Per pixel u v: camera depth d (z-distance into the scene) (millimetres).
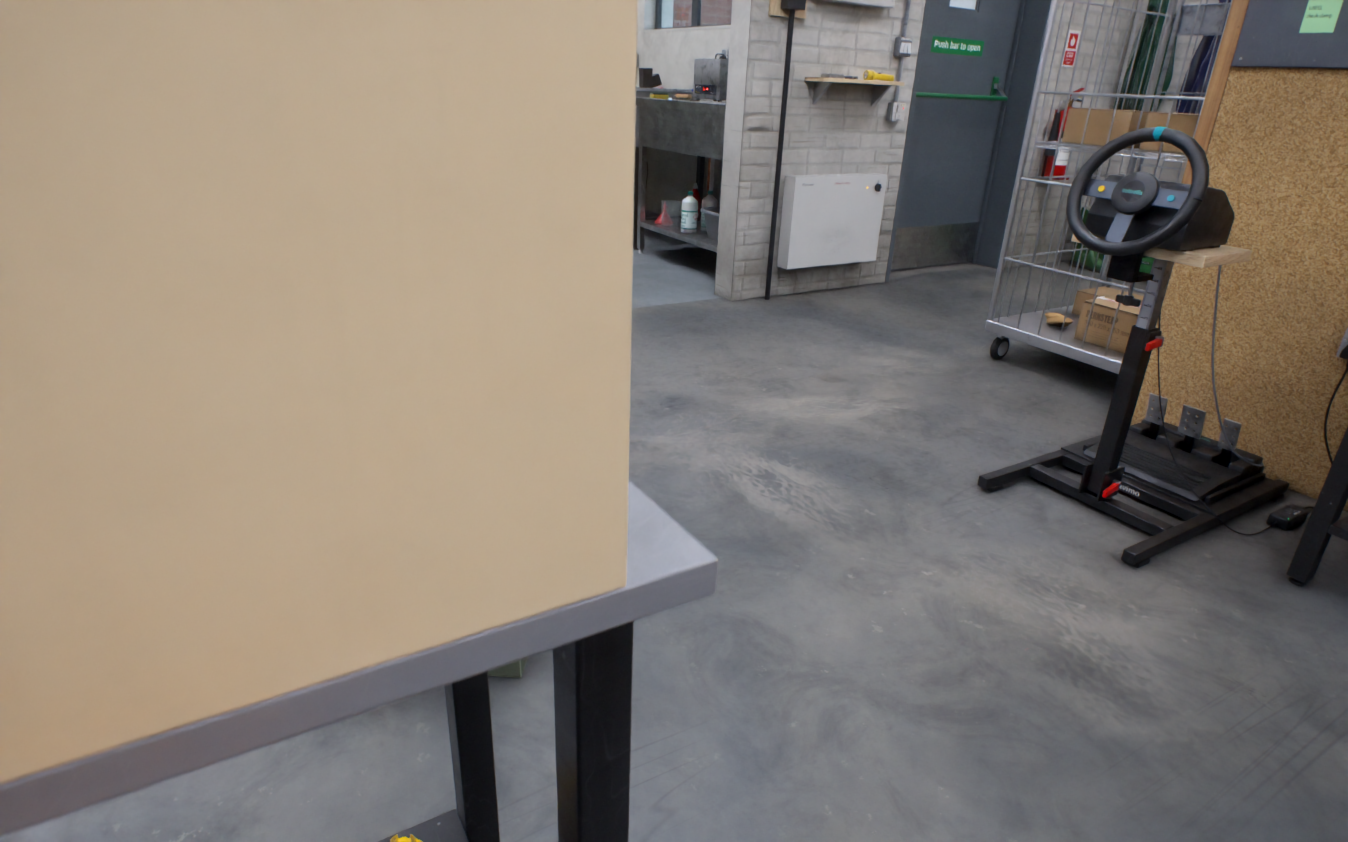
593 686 487
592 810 530
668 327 3411
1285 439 2192
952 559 1807
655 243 5149
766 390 2757
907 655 1493
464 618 376
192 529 296
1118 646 1542
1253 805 1202
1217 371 2312
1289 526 1989
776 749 1269
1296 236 2086
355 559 335
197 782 1165
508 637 394
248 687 330
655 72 5363
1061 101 4501
